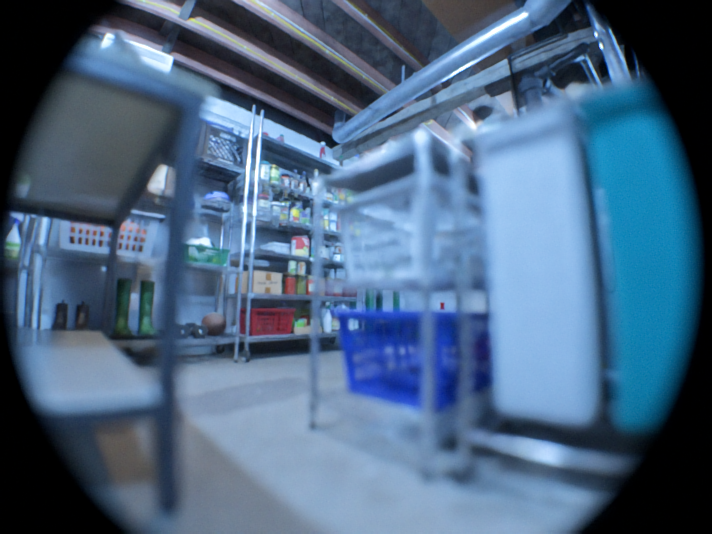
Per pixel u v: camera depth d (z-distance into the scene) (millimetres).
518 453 751
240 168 2252
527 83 1841
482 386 1009
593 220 644
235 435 870
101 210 1357
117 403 451
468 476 653
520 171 629
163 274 538
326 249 2958
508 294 629
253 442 830
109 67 473
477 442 838
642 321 454
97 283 1914
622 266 485
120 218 1365
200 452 742
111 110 629
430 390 671
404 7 1963
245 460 720
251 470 673
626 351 465
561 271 557
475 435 602
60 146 755
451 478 625
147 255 1796
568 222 556
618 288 486
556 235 569
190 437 828
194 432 866
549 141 589
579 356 521
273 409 1128
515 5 1697
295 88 2847
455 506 542
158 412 495
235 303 2604
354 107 2960
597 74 2160
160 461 483
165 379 510
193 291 2371
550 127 588
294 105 2954
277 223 2708
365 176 1031
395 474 675
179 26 1970
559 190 571
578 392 513
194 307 2364
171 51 2144
